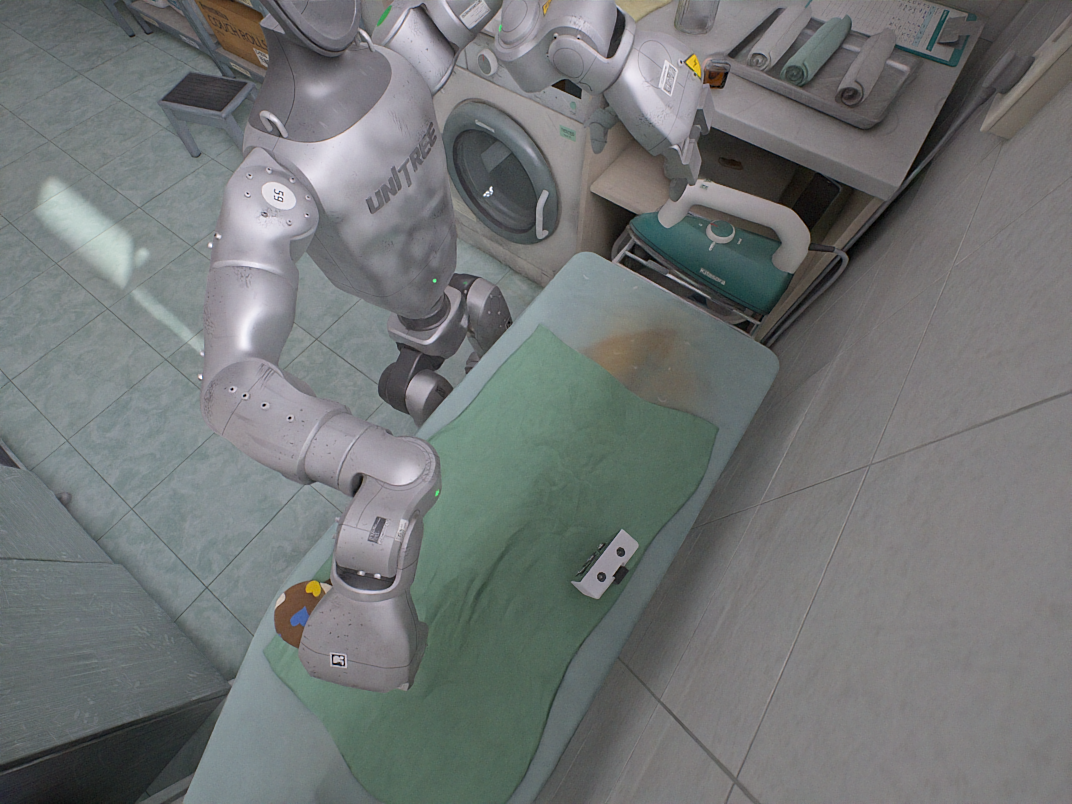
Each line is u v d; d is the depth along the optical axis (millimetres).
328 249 482
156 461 1416
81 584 996
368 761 413
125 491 1375
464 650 451
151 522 1336
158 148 2046
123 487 1381
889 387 388
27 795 667
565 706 432
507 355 598
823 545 329
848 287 773
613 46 366
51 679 751
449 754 416
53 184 1948
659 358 596
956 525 222
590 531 501
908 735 178
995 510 206
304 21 320
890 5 893
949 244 461
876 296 587
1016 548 185
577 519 506
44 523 1088
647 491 520
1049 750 134
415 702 433
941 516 236
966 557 205
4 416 1481
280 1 301
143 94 2218
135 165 1998
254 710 430
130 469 1405
